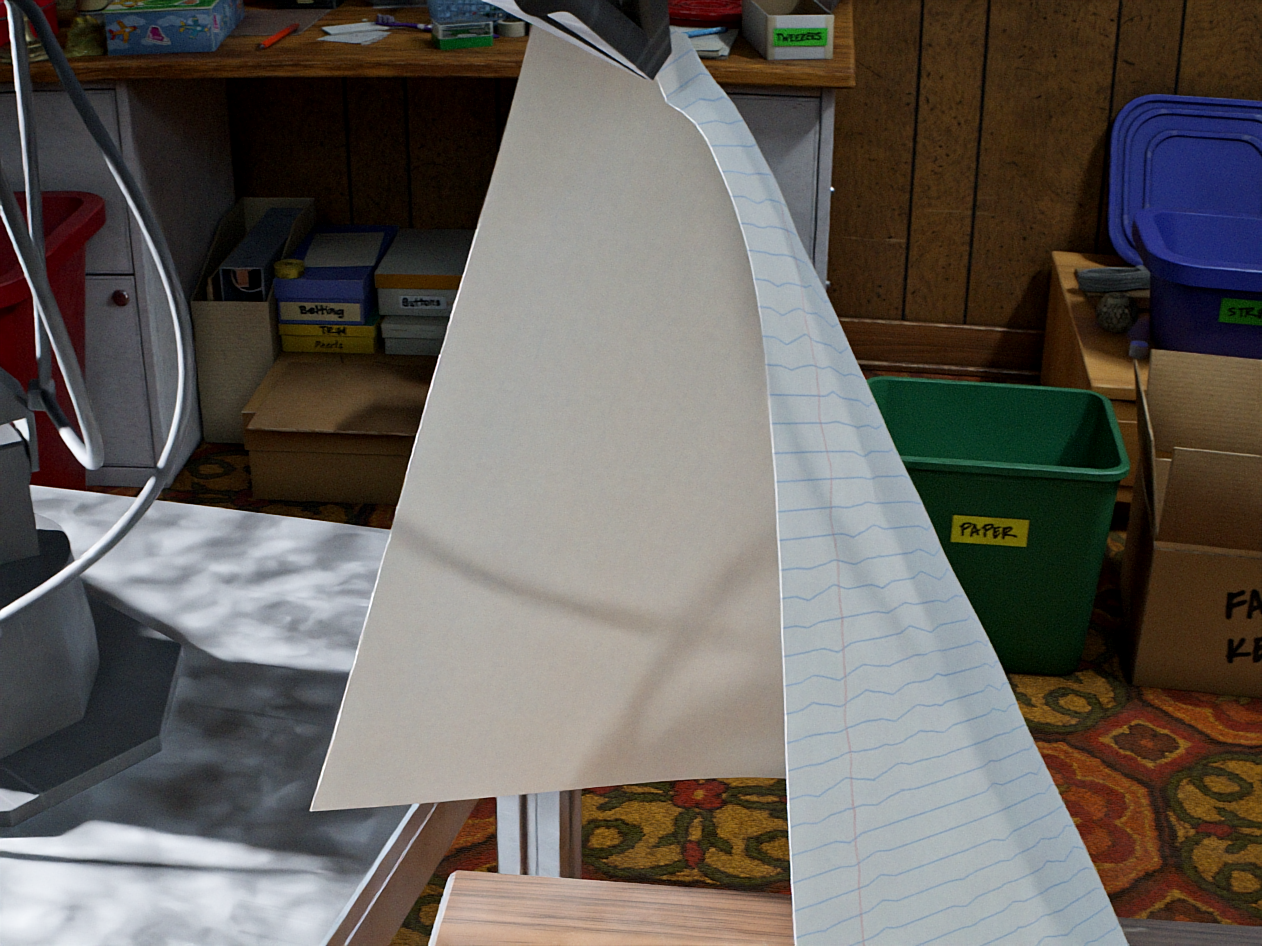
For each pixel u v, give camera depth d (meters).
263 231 2.980
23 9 0.715
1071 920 0.643
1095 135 2.924
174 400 2.859
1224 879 2.013
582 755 0.776
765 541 0.698
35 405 0.860
